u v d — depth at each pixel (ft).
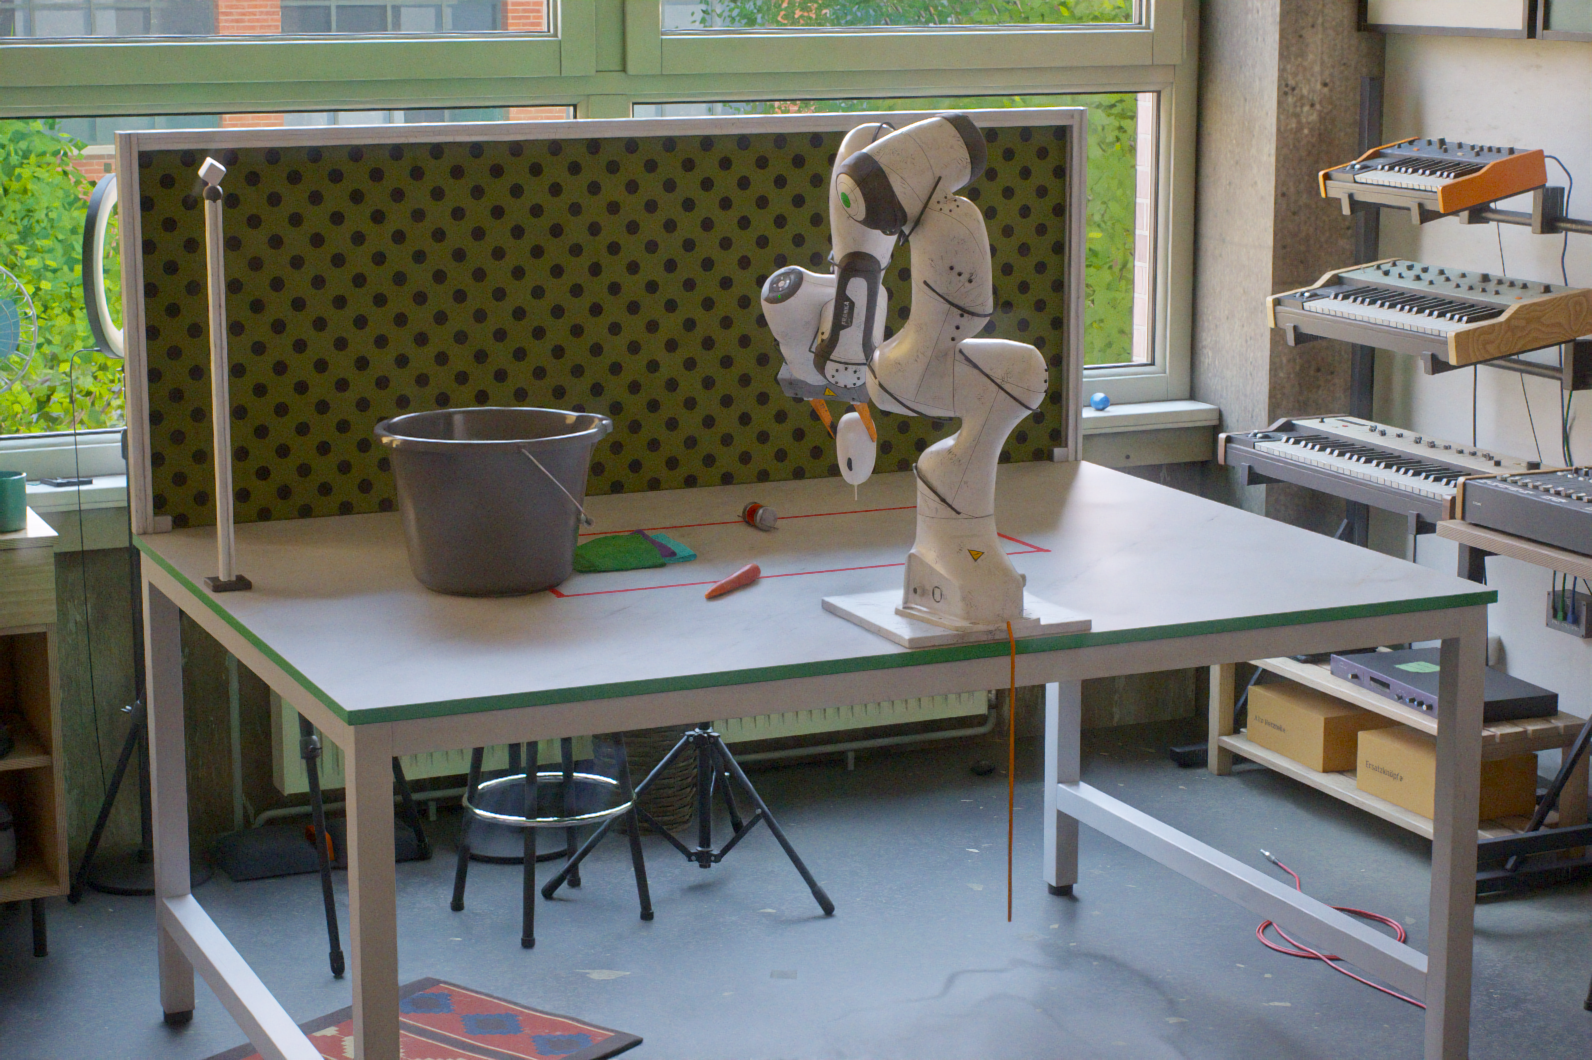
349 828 12.771
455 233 16.790
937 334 13.607
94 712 19.260
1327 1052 16.277
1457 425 21.528
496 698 12.780
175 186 16.110
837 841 20.124
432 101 20.261
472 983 17.373
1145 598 14.653
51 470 19.612
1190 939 18.131
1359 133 21.681
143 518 16.276
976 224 13.307
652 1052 16.286
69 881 19.278
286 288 16.453
